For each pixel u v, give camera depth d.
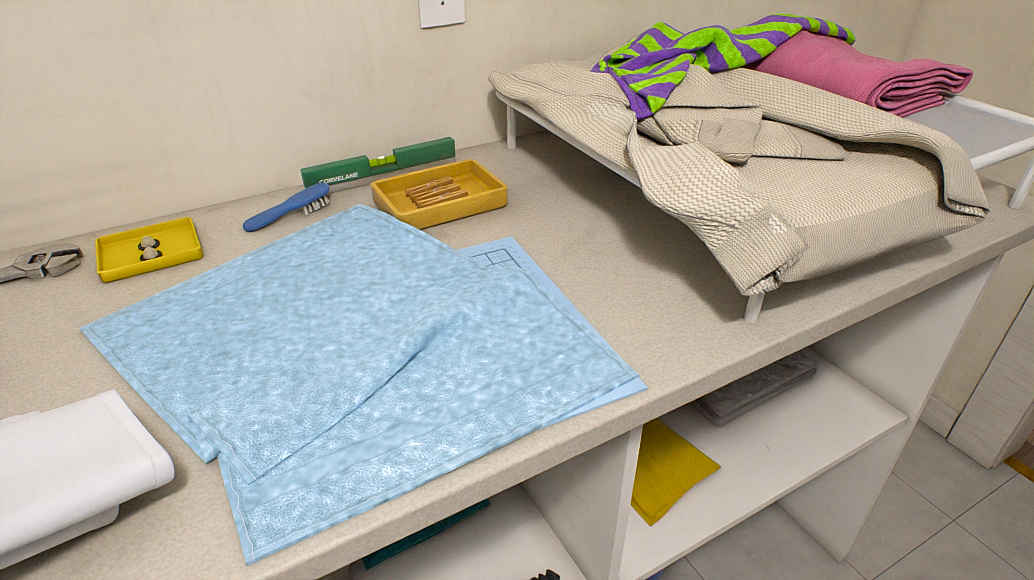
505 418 0.560
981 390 1.583
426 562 0.934
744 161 0.715
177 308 0.693
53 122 0.755
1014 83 1.348
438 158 0.977
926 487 1.586
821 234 0.614
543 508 0.982
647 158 0.684
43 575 0.451
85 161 0.792
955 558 1.433
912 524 1.503
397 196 0.898
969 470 1.628
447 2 0.909
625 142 0.747
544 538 0.965
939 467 1.636
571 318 0.673
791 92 0.838
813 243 0.611
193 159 0.853
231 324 0.670
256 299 0.706
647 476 1.049
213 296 0.710
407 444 0.537
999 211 0.873
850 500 1.342
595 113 0.814
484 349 0.633
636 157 0.687
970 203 0.680
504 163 0.999
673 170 0.643
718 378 0.630
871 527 1.496
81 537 0.475
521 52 1.015
